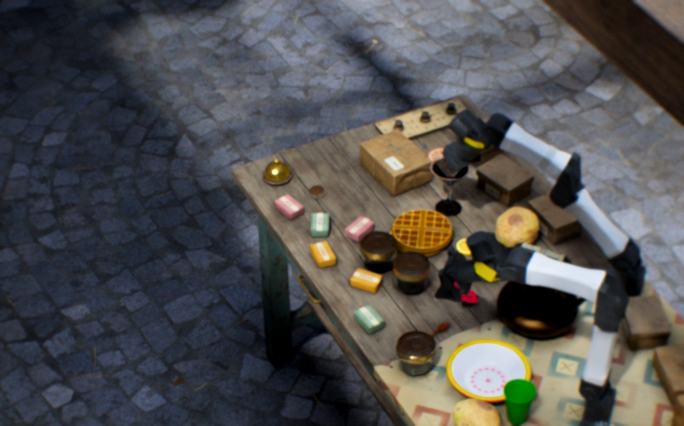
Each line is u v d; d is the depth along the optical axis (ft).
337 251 14.275
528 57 20.989
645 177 18.967
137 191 19.121
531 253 11.886
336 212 14.694
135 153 19.701
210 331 17.193
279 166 14.986
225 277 17.853
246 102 20.432
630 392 12.799
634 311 13.200
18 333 17.280
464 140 13.475
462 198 14.783
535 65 20.849
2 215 18.871
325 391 16.445
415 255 13.798
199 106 20.406
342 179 15.066
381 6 22.086
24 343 17.161
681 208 18.504
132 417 16.261
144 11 22.225
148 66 21.153
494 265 11.964
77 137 19.988
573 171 13.104
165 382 16.636
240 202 18.876
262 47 21.386
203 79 20.870
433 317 13.572
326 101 20.381
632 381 12.892
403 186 14.810
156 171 19.395
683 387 12.553
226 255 18.150
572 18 6.711
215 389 16.532
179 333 17.196
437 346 13.296
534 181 14.941
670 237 18.102
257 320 17.296
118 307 17.553
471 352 13.071
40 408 16.403
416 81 20.655
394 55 21.128
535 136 19.660
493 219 14.535
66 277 17.973
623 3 6.286
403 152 14.922
